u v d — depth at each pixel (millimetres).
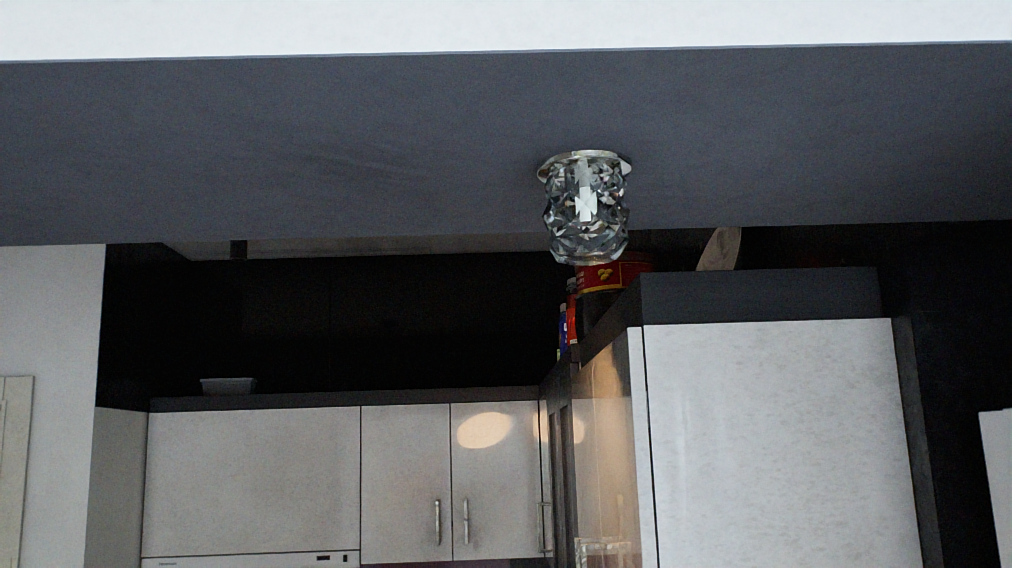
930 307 970
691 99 545
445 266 3200
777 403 988
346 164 645
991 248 986
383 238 2958
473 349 3136
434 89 517
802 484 970
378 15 476
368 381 3103
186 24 472
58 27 470
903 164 690
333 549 2672
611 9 480
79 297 2440
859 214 840
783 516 962
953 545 914
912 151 659
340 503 2702
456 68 490
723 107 560
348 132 581
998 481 767
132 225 791
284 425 2749
